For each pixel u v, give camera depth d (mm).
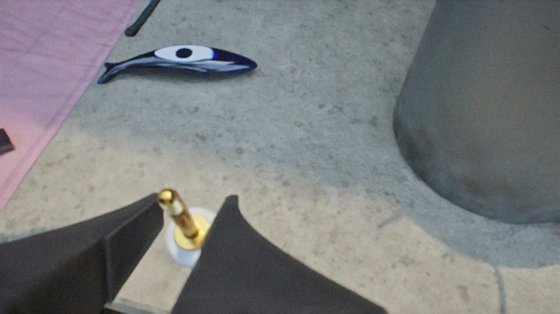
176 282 257
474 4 205
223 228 106
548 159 222
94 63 375
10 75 364
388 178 306
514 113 212
